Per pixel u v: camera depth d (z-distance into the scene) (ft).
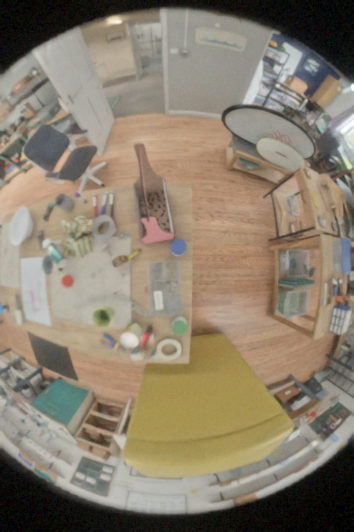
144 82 5.458
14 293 2.117
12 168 4.344
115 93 5.399
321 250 2.460
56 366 4.710
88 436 2.417
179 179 5.076
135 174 5.087
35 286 2.126
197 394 2.127
